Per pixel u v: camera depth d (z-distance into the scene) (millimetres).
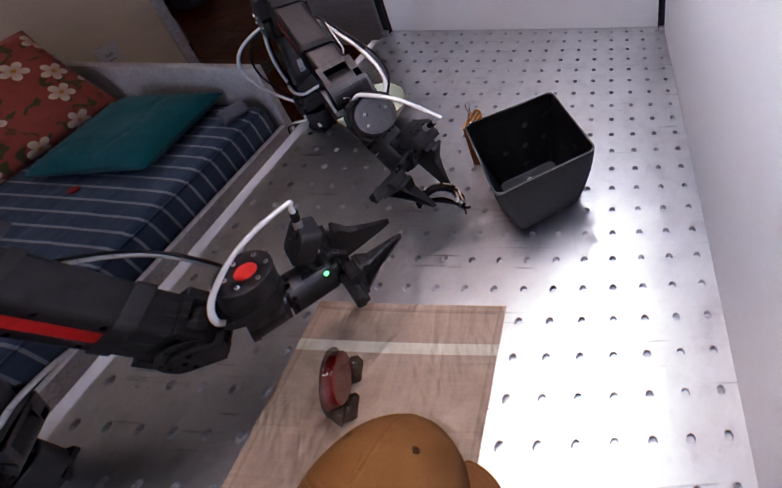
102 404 455
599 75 1141
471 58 1207
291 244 474
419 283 631
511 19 1335
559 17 1338
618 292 628
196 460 419
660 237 715
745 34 502
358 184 799
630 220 747
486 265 664
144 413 452
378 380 508
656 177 835
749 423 459
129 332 355
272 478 412
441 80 1113
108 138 1098
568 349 554
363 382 504
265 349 530
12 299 296
